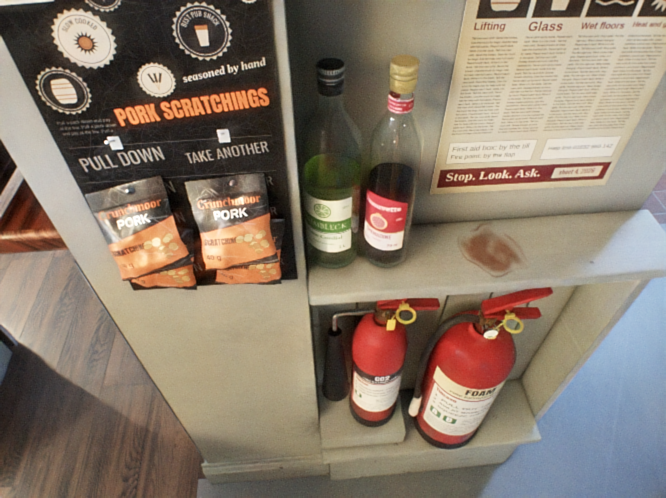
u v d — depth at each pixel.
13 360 1.667
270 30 0.433
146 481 1.389
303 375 0.950
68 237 0.611
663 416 1.502
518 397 1.225
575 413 1.517
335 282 0.707
